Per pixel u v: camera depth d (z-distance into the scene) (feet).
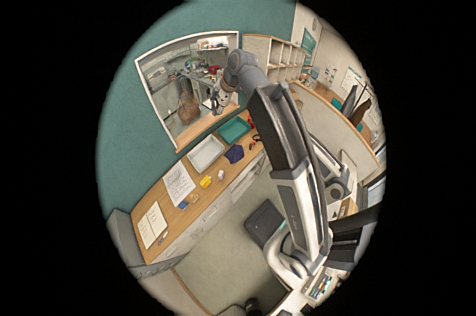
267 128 0.639
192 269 3.105
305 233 0.578
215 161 2.518
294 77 3.327
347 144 3.221
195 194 2.096
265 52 1.596
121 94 0.657
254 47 1.662
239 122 3.222
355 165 3.126
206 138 2.690
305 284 1.302
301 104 4.206
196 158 2.535
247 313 1.812
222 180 2.285
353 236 0.557
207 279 2.949
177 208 1.904
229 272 3.224
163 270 2.198
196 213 1.899
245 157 2.595
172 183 2.133
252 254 3.677
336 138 3.660
